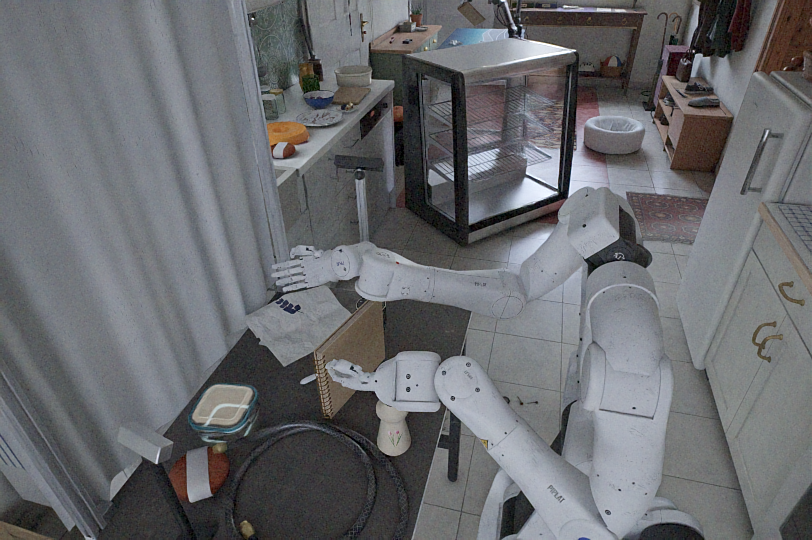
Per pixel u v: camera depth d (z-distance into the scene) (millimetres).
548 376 2360
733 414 1874
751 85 2058
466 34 5331
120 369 1034
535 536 1263
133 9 952
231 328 1428
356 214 2952
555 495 780
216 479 1024
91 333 947
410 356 850
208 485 1008
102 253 935
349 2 3764
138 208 1020
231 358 1354
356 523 962
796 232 1631
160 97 1051
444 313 1494
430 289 1129
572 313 2732
